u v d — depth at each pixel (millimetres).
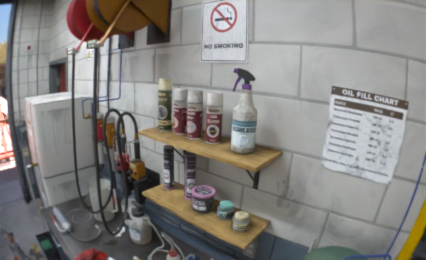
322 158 798
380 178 655
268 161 805
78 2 1053
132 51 1419
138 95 1440
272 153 867
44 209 1485
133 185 1414
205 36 1036
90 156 1892
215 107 921
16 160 2634
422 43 473
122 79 1535
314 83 777
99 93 1801
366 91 656
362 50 636
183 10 1095
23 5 2065
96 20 989
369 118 661
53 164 1618
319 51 739
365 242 706
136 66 1410
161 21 1131
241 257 1135
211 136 951
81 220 1460
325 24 700
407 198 585
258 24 867
